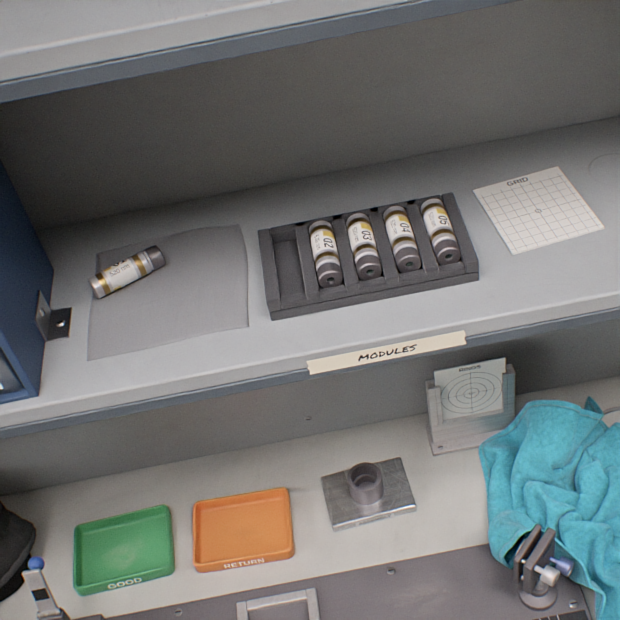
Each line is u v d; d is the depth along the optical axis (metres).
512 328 0.797
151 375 0.791
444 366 1.204
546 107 0.942
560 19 0.875
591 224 0.844
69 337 0.839
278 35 0.575
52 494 1.261
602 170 0.900
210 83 0.872
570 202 0.870
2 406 0.790
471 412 1.199
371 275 0.813
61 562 1.183
